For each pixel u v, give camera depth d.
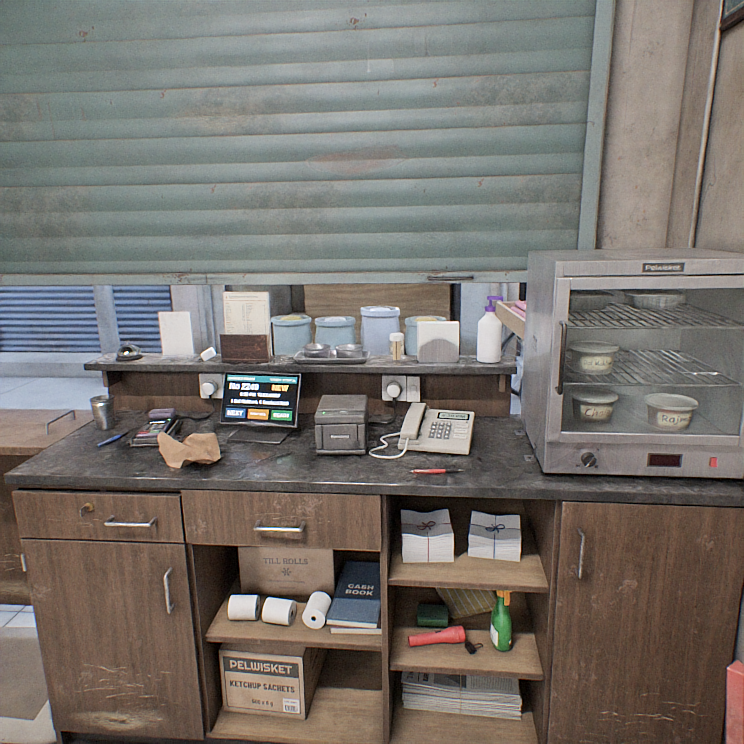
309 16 1.895
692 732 1.573
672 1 1.815
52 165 2.077
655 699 1.561
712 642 1.502
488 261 1.992
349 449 1.651
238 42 1.927
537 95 1.866
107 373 1.978
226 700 1.831
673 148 1.915
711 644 1.504
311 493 1.517
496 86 1.871
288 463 1.618
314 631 1.719
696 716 1.560
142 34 1.959
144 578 1.635
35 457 1.698
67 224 2.111
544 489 1.442
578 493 1.435
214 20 1.928
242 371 1.889
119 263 2.131
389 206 1.984
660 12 1.826
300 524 1.542
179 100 1.982
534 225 1.948
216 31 1.933
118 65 1.986
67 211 2.105
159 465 1.623
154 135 2.019
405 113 1.921
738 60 1.534
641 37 1.847
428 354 1.856
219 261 2.092
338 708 1.843
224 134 1.994
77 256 2.139
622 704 1.575
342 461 1.624
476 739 1.728
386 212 1.986
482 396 1.950
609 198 1.971
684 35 1.834
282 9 1.901
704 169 1.711
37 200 2.100
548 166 1.905
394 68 1.896
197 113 1.990
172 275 2.097
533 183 1.914
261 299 1.902
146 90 1.991
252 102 1.959
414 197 1.963
